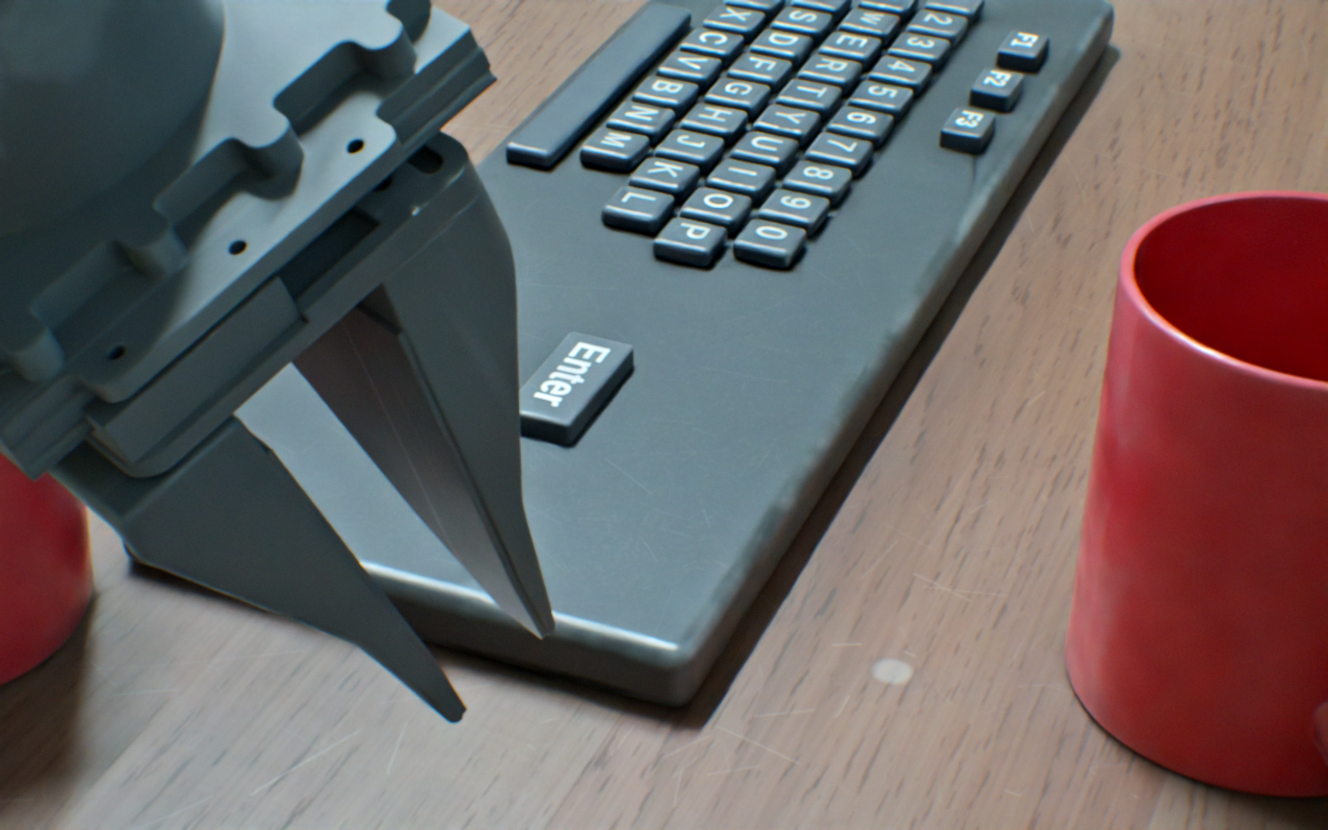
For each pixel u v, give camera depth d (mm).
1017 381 679
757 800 537
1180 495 519
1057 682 573
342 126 343
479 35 849
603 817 531
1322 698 529
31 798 530
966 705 566
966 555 613
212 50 349
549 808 533
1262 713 532
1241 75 843
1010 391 675
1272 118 817
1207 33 870
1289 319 573
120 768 539
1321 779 540
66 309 335
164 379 332
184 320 329
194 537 346
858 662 577
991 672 576
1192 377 506
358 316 362
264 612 585
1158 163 788
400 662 384
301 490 356
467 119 797
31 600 555
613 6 872
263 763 542
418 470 391
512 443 379
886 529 621
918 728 558
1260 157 793
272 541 355
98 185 339
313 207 335
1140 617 539
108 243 335
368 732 551
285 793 534
